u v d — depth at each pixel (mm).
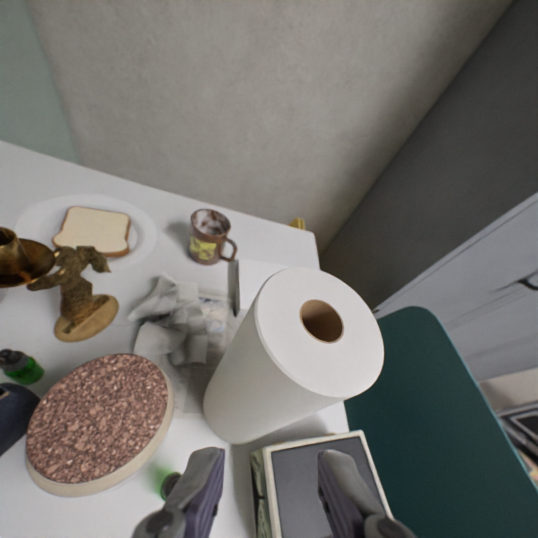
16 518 297
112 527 309
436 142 732
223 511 342
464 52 705
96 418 255
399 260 759
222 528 334
